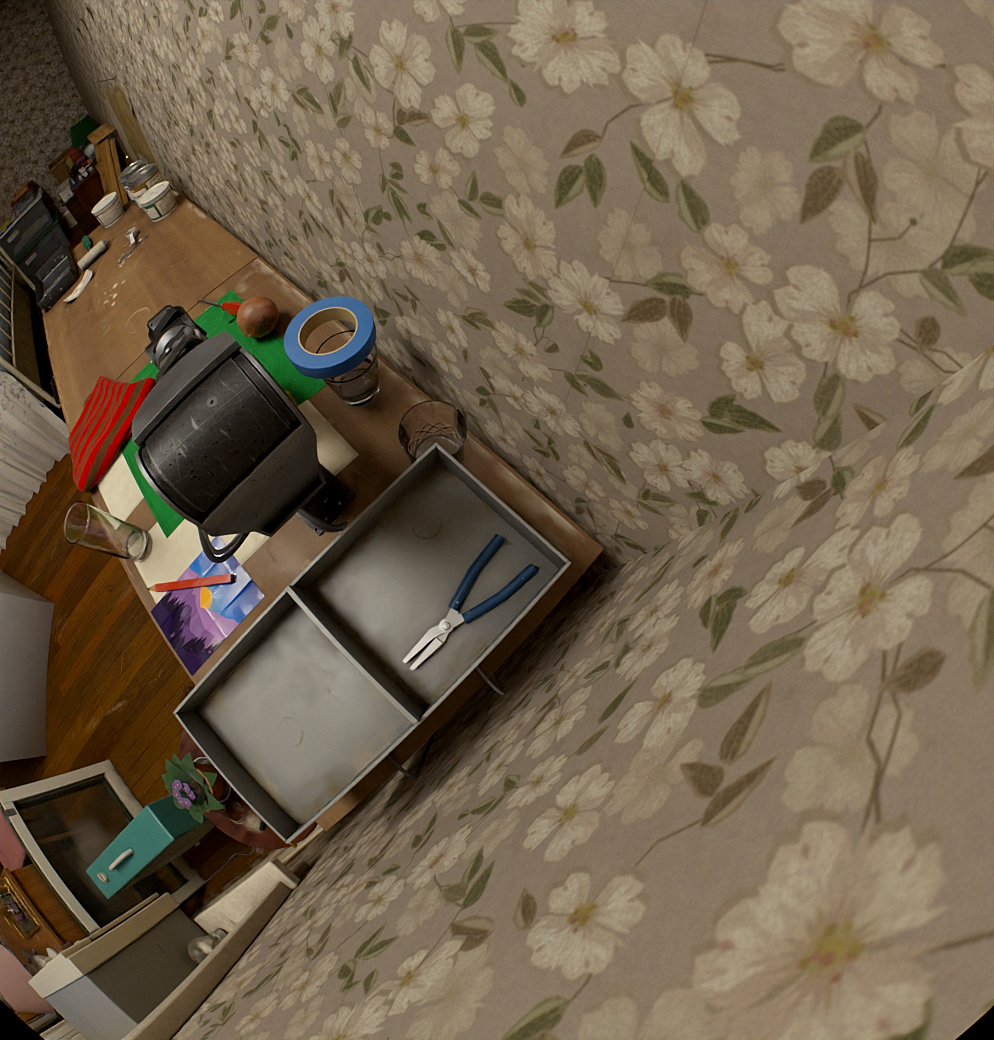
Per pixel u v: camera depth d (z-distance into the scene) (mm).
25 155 1049
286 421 199
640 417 373
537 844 177
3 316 955
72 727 1011
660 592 381
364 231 453
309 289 776
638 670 279
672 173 178
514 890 149
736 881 74
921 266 111
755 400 259
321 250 584
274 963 197
